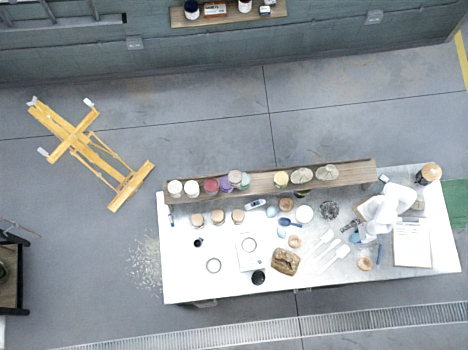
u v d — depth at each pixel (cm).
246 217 345.4
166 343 421.8
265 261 337.8
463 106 462.3
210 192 314.8
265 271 336.2
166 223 344.5
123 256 428.8
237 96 465.8
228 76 470.9
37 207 439.8
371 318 415.9
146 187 444.0
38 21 373.3
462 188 393.0
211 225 344.1
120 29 398.2
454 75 470.0
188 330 413.6
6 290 405.6
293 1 388.7
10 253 412.8
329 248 339.0
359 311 417.2
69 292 421.7
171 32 408.8
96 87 468.1
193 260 338.1
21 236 433.6
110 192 442.9
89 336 413.0
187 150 452.6
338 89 467.2
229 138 455.4
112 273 425.3
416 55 475.3
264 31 422.1
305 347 410.2
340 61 474.3
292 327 414.1
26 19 377.0
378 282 423.0
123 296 420.6
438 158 450.1
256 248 333.4
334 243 339.4
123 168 448.5
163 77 470.7
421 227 343.0
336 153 451.5
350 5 402.9
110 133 456.8
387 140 454.5
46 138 455.6
